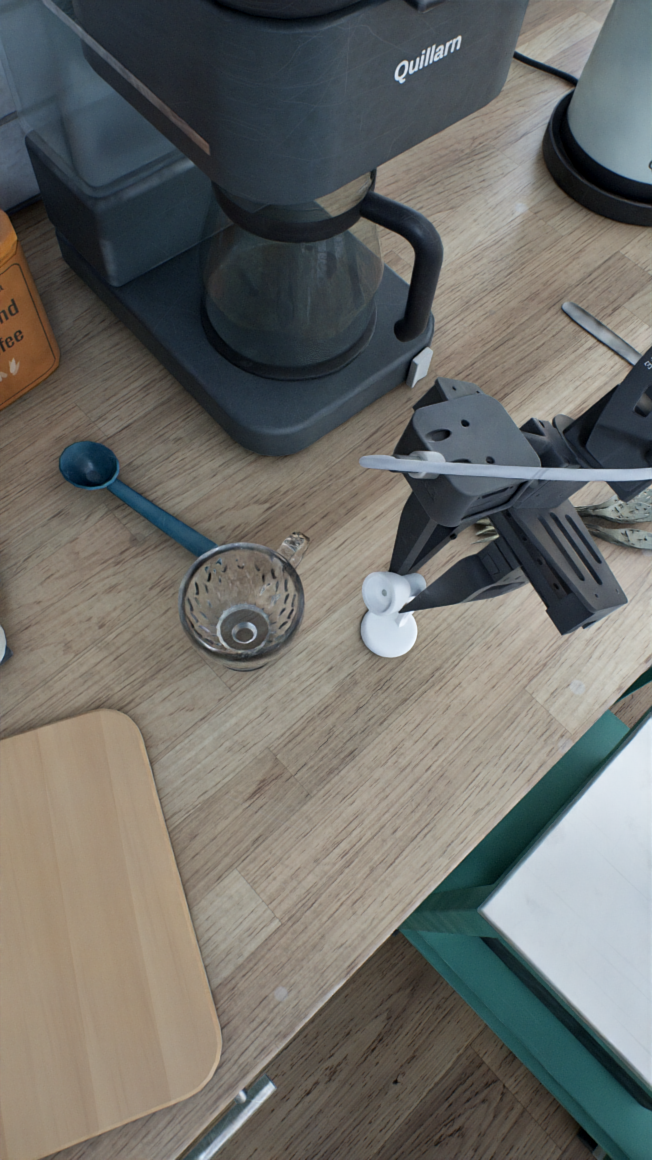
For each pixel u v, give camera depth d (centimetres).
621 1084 104.2
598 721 124.5
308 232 47.3
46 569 55.0
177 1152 42.2
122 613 54.0
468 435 33.5
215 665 53.0
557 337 66.1
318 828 49.3
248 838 48.8
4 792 47.8
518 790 51.0
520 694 53.6
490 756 51.7
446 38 35.8
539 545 38.7
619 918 62.0
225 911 47.0
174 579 55.3
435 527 47.3
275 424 56.2
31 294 54.3
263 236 47.8
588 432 38.4
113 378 61.7
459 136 75.2
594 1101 104.0
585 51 81.5
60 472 58.1
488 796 50.7
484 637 55.0
